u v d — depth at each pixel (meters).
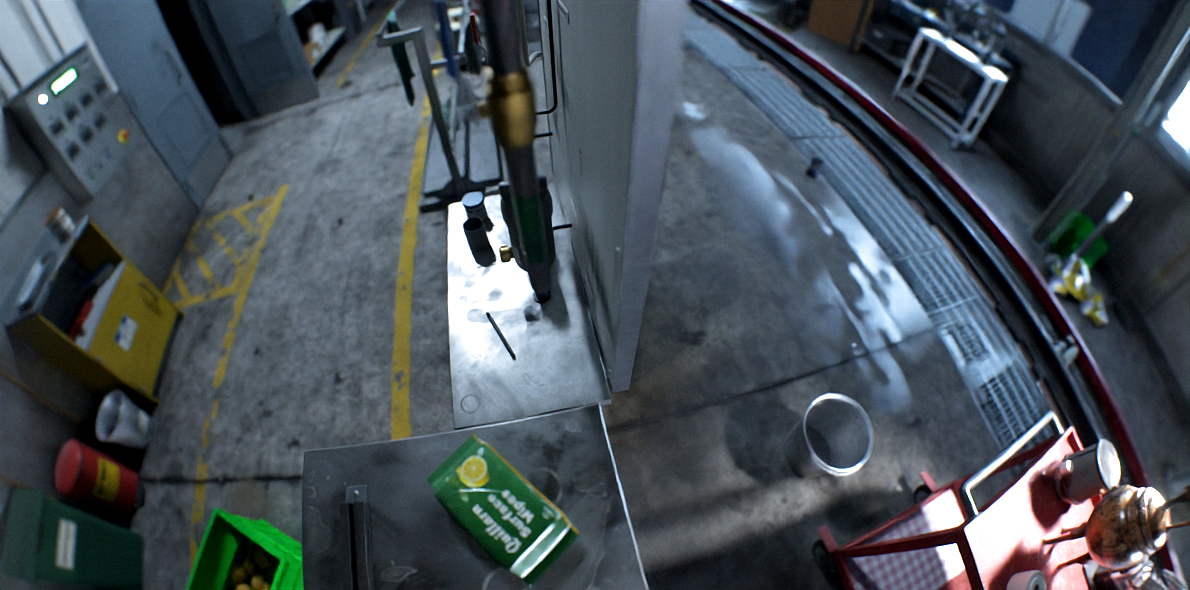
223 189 2.512
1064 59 1.783
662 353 1.659
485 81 3.200
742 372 1.597
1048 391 1.407
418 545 0.494
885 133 2.758
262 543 0.927
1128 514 0.282
